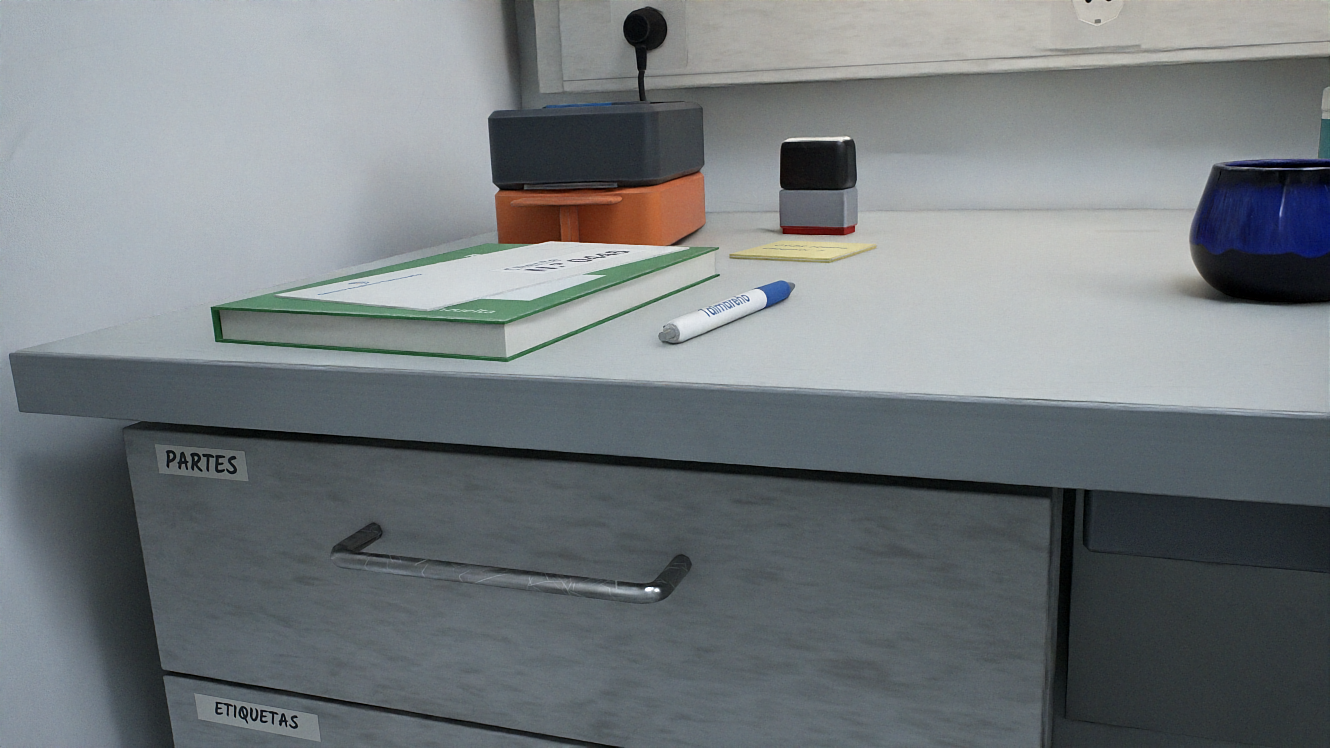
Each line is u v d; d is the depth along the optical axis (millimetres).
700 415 431
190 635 611
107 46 648
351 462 544
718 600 493
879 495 456
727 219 1013
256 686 609
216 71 731
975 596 452
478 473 520
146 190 680
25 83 599
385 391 479
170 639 617
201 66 718
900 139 1011
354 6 865
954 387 409
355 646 572
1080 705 1019
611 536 504
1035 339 480
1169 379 407
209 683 615
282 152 794
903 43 941
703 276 673
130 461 595
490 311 502
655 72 1020
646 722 522
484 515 525
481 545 530
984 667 458
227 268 748
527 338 498
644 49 993
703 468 485
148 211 682
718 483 479
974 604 453
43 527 622
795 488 468
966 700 464
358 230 882
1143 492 381
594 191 779
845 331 513
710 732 511
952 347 472
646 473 490
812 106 1030
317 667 584
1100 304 550
